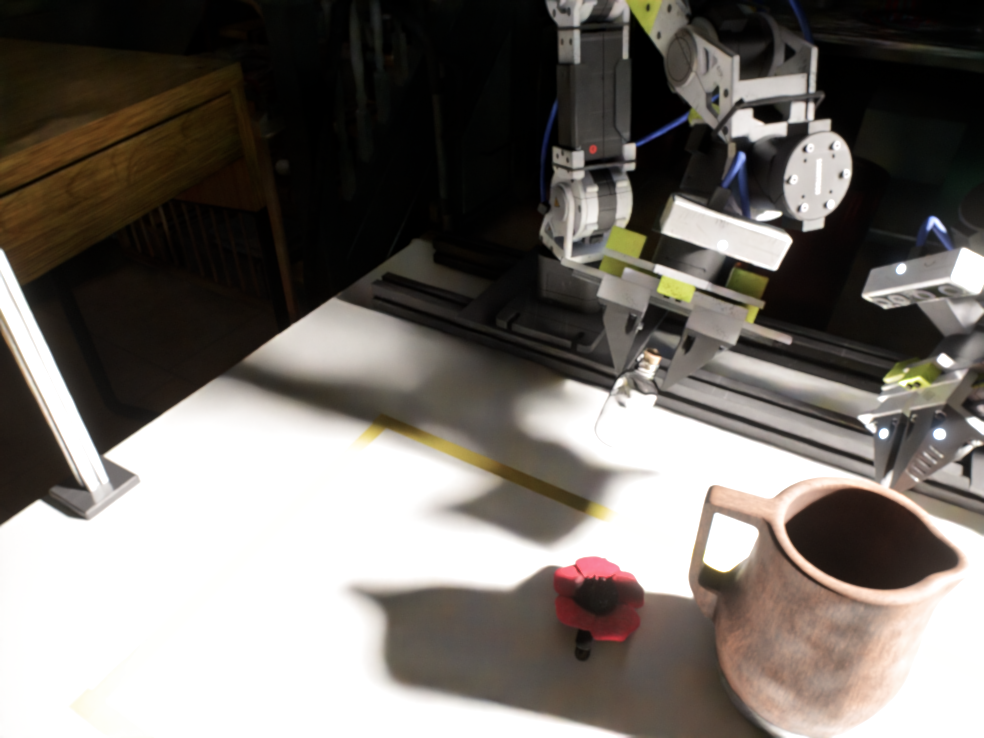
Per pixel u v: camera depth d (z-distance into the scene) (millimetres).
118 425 2063
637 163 3687
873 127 2942
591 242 825
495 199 3115
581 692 543
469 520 679
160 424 788
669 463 742
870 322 2516
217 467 735
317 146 2017
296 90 1927
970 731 520
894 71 4636
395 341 920
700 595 529
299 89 1920
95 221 1091
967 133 3448
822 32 2381
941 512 689
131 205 1153
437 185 2667
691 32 530
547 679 551
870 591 412
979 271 484
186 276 2619
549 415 803
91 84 1206
